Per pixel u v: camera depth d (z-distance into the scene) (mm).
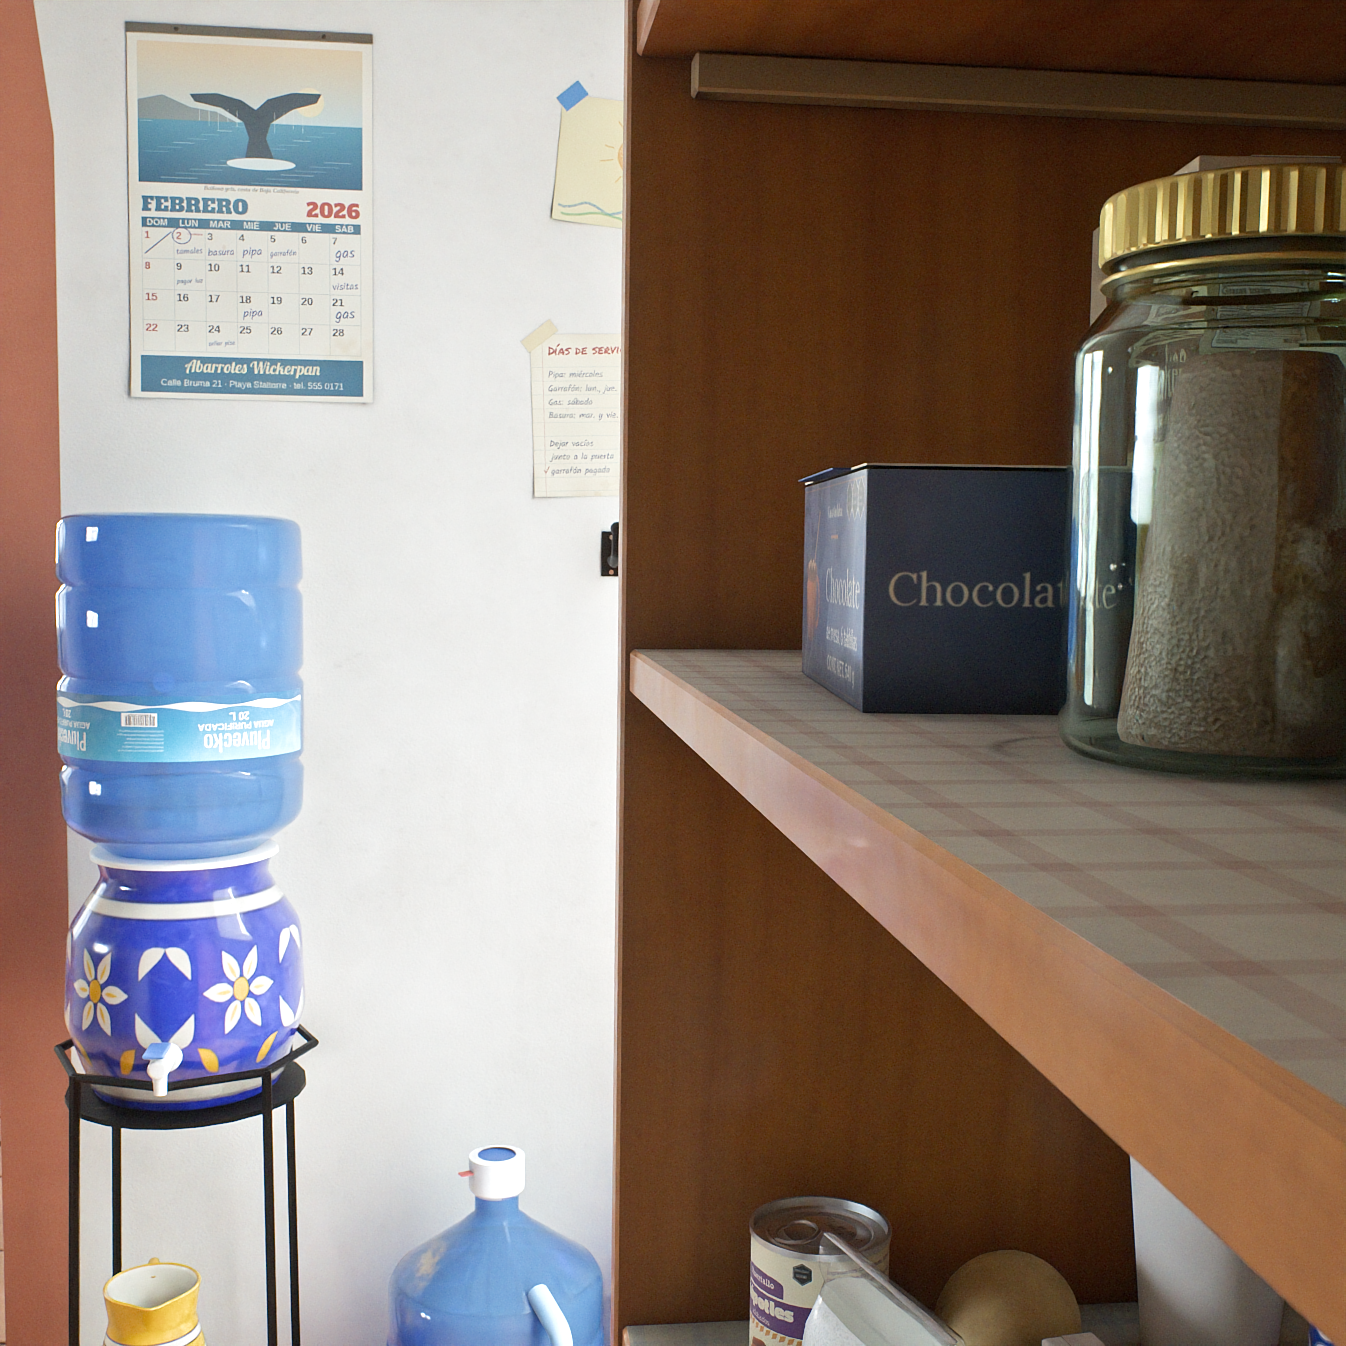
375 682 2084
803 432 772
